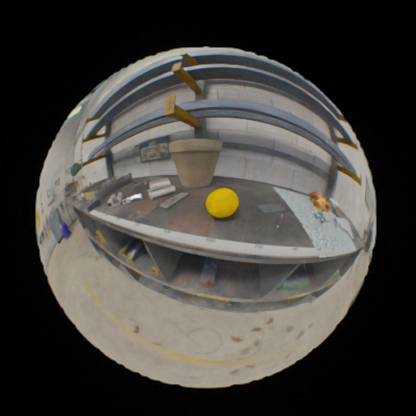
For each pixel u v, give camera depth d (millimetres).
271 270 373
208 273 491
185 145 347
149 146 728
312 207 376
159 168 864
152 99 464
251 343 362
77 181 1419
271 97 313
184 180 476
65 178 877
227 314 663
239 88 342
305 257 164
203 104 287
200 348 372
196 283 471
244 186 533
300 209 349
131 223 266
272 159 626
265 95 320
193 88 303
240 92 369
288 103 281
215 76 191
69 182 1140
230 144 629
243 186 532
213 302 668
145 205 358
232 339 440
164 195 420
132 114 554
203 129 564
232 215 305
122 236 627
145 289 814
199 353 321
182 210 327
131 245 622
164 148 725
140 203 373
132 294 728
